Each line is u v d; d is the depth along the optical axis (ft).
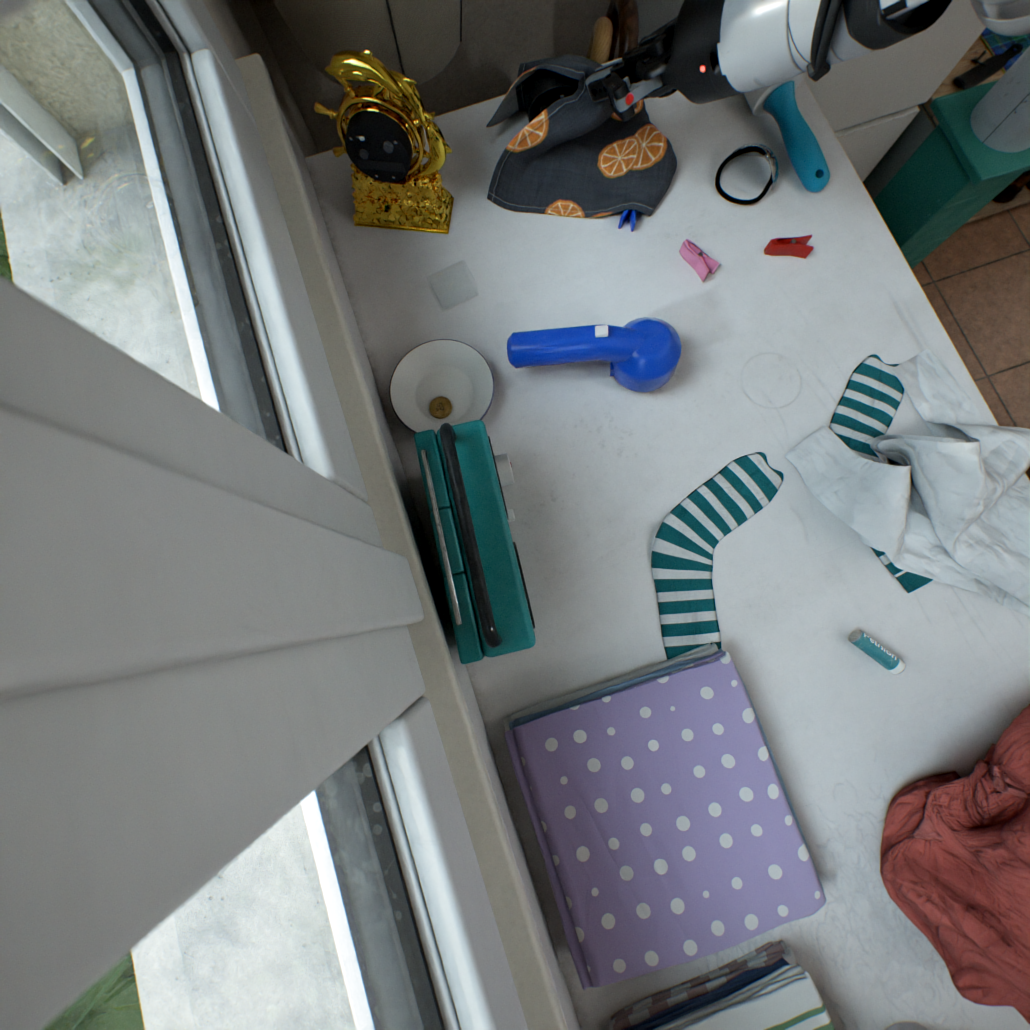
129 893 0.270
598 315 1.746
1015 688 1.489
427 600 1.194
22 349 0.323
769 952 1.364
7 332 0.316
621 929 1.304
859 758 1.466
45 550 0.244
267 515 0.492
